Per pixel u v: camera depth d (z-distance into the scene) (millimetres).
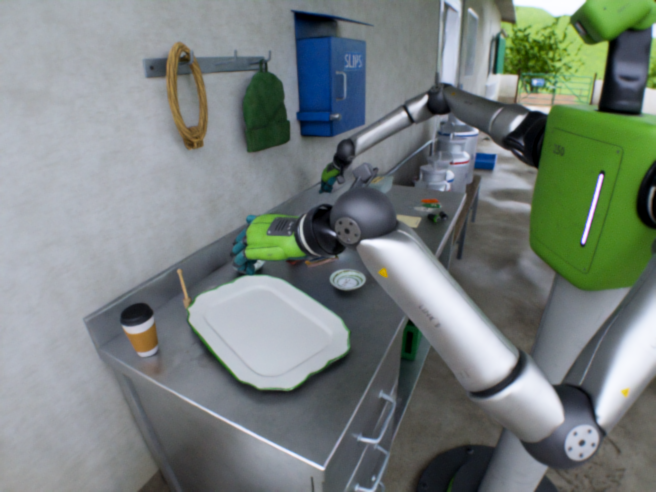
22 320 622
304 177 1454
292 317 839
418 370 1569
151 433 883
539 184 694
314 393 644
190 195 946
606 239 530
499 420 368
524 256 2786
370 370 689
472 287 2432
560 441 339
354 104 1421
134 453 915
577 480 1201
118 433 860
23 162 580
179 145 884
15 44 521
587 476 1207
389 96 2176
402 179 2781
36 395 661
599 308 637
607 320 395
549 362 744
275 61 1151
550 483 1169
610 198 512
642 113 555
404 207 1470
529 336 1959
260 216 506
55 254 662
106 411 820
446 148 2638
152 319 720
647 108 7412
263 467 660
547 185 659
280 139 1137
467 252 2885
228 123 1020
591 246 557
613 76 506
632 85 491
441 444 1412
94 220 724
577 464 338
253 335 787
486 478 1023
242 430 581
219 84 959
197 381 677
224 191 1058
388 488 1262
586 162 548
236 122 1048
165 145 847
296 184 1409
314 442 555
